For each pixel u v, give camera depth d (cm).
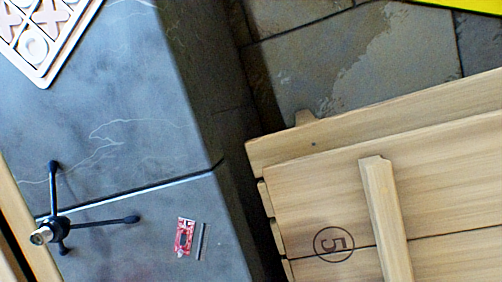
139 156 29.9
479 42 67.0
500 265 30.6
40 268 35.8
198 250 31.5
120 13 26.7
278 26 73.1
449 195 29.7
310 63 74.0
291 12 71.9
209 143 30.2
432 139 28.7
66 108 29.9
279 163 32.2
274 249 52.4
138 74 27.8
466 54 68.0
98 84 28.7
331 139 36.3
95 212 32.4
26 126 31.1
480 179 28.9
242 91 64.9
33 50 28.7
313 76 74.6
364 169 27.7
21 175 32.8
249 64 76.4
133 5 26.3
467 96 32.7
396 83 71.9
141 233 32.1
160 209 31.0
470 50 67.7
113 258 33.6
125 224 32.2
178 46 29.0
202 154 28.7
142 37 26.9
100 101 29.1
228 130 43.5
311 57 73.6
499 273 30.8
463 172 28.9
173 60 27.1
